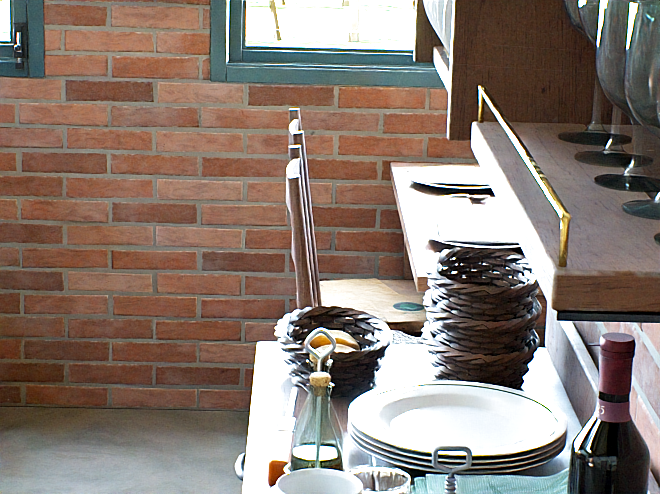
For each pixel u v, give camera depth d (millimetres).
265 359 2445
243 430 4732
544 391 2341
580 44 1769
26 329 4818
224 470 4438
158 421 4783
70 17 4606
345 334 2406
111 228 4751
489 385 2217
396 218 4753
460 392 2203
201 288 4795
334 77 4652
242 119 4680
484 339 2258
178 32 4621
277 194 4732
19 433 4662
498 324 2246
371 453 2026
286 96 4665
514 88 1780
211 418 4820
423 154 4711
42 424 4735
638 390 1982
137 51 4631
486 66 1774
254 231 4757
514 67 1774
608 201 1386
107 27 4616
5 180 4713
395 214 4751
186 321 4820
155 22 4611
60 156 4699
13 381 4858
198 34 4621
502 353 2271
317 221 4752
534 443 2019
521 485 1920
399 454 2010
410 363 2445
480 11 1760
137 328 4822
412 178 4336
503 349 2274
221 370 4857
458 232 3749
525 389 2347
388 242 4769
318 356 1836
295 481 1659
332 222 4754
